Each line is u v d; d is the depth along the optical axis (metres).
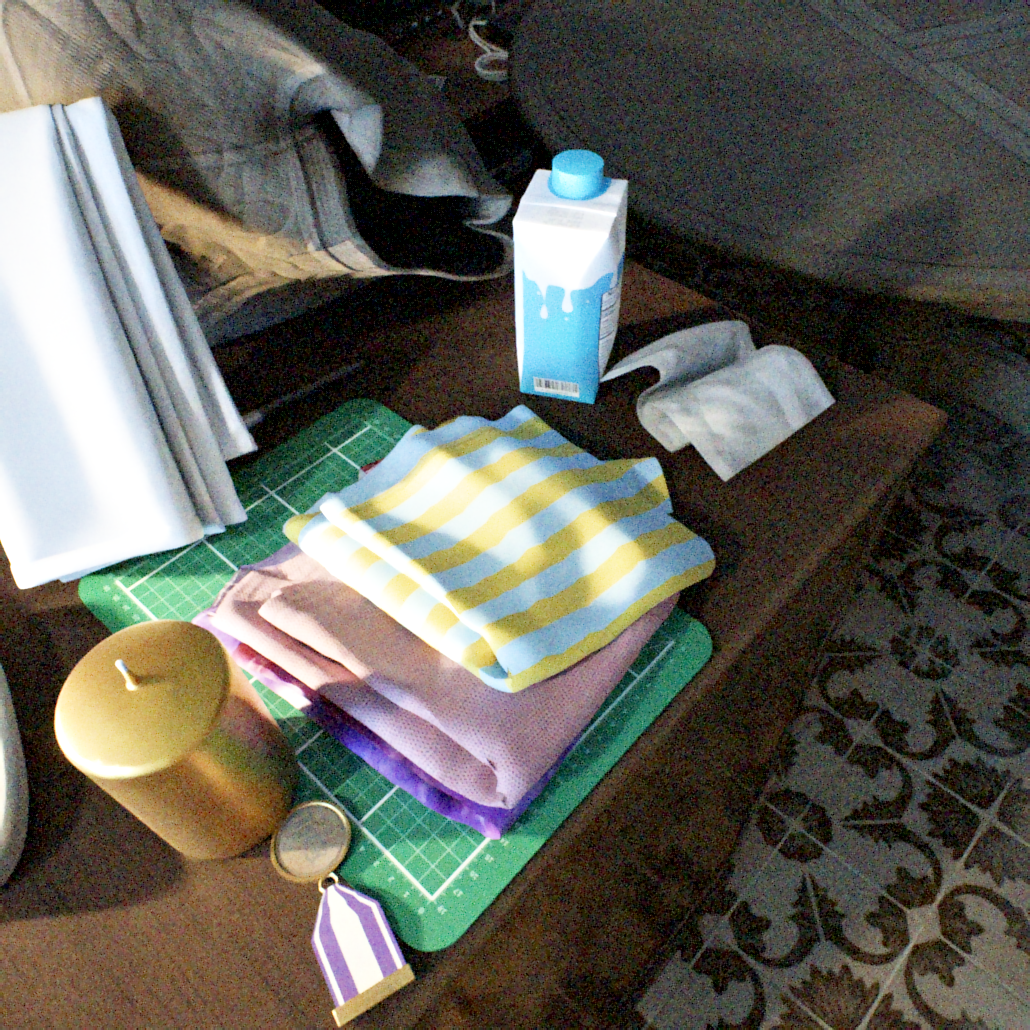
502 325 0.680
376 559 0.494
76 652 0.500
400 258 0.735
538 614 0.456
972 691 1.498
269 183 0.527
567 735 0.429
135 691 0.355
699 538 0.523
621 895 0.684
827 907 1.284
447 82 1.791
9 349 0.479
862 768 1.415
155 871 0.424
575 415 0.616
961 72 1.252
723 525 0.551
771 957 1.244
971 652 1.545
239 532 0.549
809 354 0.652
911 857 1.327
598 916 0.655
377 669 0.446
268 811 0.417
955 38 1.318
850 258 0.983
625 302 0.695
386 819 0.434
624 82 1.253
